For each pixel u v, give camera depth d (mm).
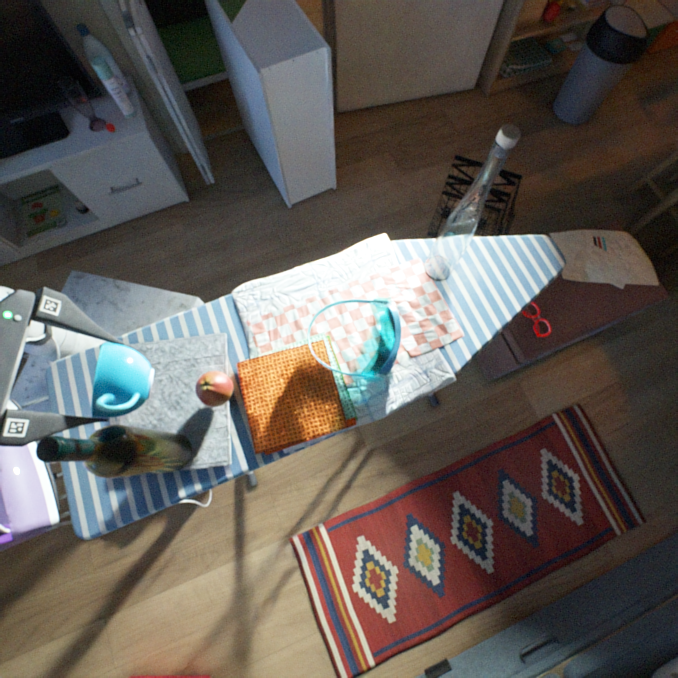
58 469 1483
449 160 1982
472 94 2134
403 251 779
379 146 2003
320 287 750
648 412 1591
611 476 1504
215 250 1795
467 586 1378
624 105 2135
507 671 1087
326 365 656
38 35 1158
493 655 1182
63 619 1326
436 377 698
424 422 1565
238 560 1398
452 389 1609
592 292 1318
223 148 1985
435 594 1369
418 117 2072
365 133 2029
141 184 1607
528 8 1758
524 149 2016
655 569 1236
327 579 1379
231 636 1322
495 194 1653
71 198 1785
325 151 1668
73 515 617
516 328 1272
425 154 1991
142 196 1713
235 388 687
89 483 633
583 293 1315
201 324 724
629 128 2081
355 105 2043
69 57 1245
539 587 1385
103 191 1602
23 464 608
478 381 1621
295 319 728
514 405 1592
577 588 1385
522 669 1076
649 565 1273
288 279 754
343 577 1382
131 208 1748
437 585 1378
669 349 1680
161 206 1849
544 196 1923
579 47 2126
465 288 755
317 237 1824
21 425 358
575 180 1959
